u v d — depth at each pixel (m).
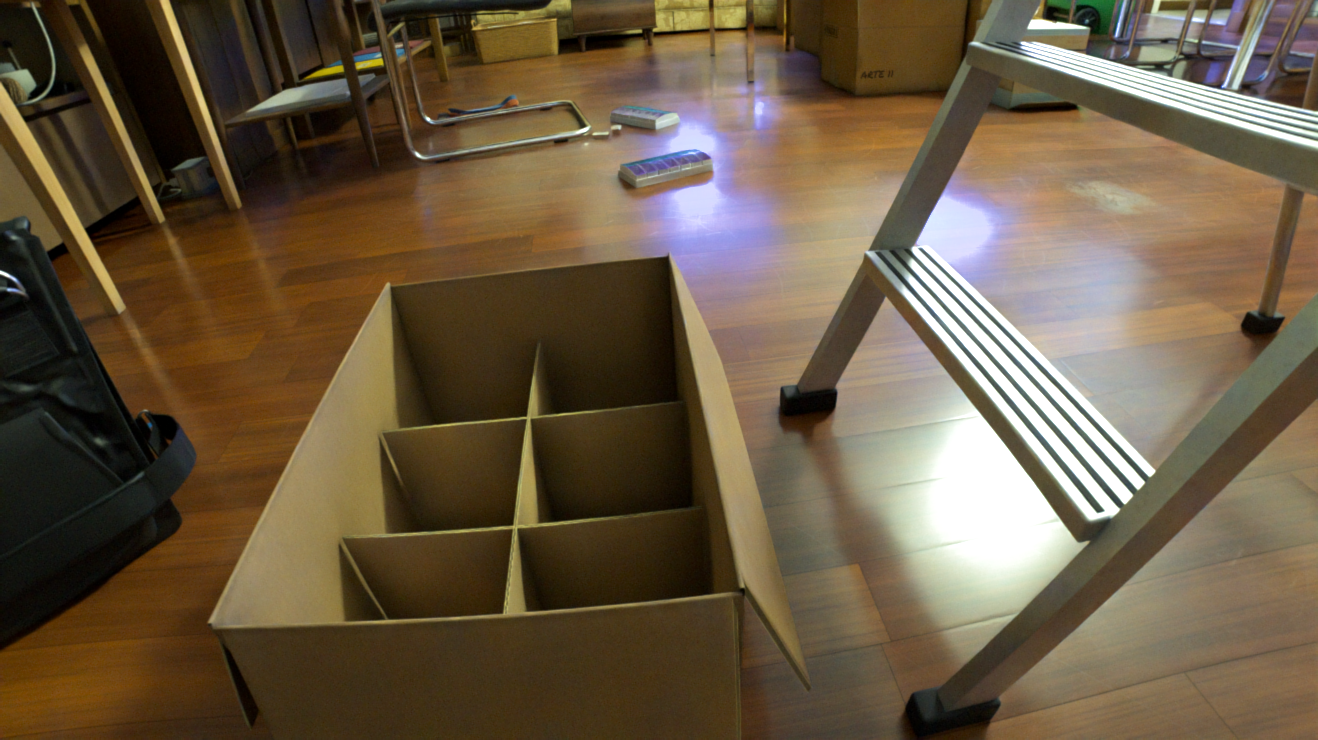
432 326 0.668
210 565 0.644
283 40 2.145
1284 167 0.289
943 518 0.641
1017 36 0.564
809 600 0.577
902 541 0.622
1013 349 0.514
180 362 1.014
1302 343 0.277
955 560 0.596
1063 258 1.100
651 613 0.317
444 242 1.338
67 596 0.589
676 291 0.576
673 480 0.635
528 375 0.713
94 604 0.602
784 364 0.889
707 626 0.322
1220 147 0.323
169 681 0.528
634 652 0.325
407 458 0.594
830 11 2.259
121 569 0.641
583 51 3.531
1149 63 2.682
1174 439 0.697
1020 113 1.970
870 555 0.612
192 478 0.765
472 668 0.324
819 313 0.994
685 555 0.503
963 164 1.549
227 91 1.945
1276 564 0.543
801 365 0.884
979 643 0.520
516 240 1.313
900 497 0.671
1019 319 0.941
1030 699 0.472
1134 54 2.997
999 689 0.439
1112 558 0.354
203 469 0.779
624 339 0.696
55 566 0.570
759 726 0.481
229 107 1.955
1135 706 0.454
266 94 2.212
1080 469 0.395
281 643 0.314
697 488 0.547
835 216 1.306
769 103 2.167
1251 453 0.314
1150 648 0.492
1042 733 0.448
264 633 0.311
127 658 0.548
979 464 0.699
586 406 0.743
